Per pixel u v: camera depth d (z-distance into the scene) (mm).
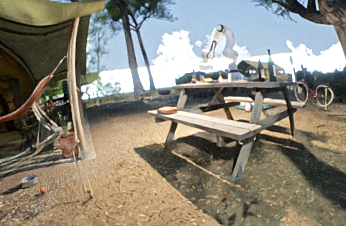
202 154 1927
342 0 1787
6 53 3753
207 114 4078
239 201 1043
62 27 3869
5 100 5038
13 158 1929
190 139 2478
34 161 1823
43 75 6164
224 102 2823
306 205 674
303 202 700
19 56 4114
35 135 3707
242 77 1922
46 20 1267
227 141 1298
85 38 5639
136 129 3391
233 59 1970
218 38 2019
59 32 4289
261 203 943
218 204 1063
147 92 8885
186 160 1835
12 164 1699
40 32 3707
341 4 1747
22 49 3972
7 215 859
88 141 2862
